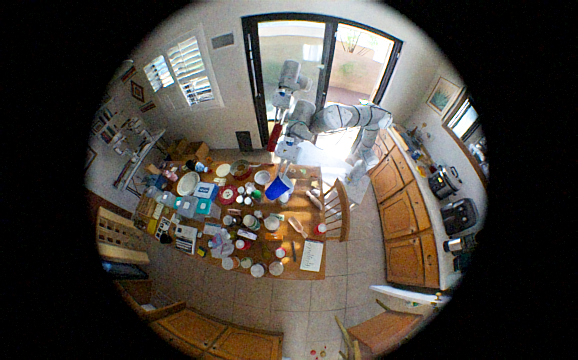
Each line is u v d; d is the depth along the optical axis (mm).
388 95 1087
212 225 790
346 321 804
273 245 736
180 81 1026
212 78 1091
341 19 529
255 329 772
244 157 2149
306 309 947
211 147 2250
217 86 1210
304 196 926
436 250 497
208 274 1124
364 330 492
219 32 642
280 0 411
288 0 410
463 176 501
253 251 711
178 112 1453
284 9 495
